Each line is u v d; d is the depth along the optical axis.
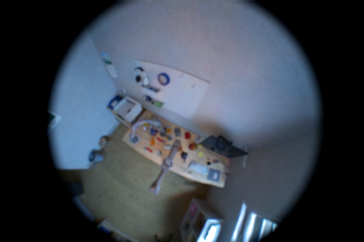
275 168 0.442
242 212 0.445
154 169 1.330
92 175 0.780
